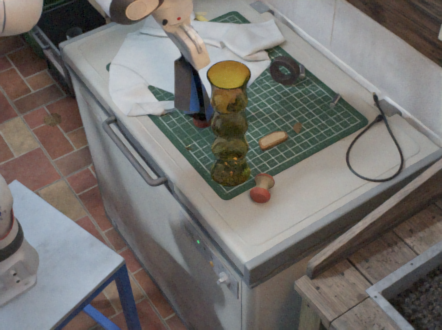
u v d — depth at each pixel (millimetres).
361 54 1864
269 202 1532
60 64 2897
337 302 1294
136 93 1767
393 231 1405
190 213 1586
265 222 1495
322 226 1483
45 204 1749
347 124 1686
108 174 2185
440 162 1351
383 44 1765
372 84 1891
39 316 1530
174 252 1907
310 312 1377
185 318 2172
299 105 1737
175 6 1336
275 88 1784
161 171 1633
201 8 2041
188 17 1428
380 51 1788
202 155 1631
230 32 1890
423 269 1363
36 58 3238
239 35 1886
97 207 2614
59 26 3080
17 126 2929
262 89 1783
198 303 1936
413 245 1374
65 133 2891
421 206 1414
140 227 2134
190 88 1562
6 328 1513
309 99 1751
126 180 2010
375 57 1818
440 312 1307
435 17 1571
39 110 2992
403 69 1742
